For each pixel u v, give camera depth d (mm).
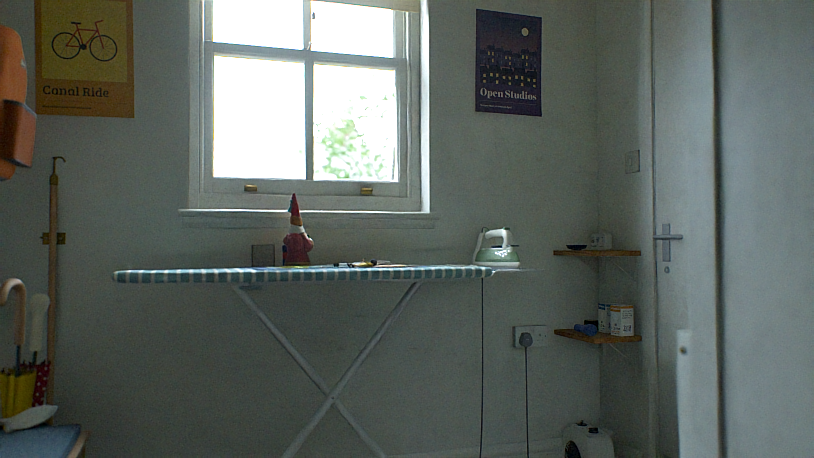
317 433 2503
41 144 2238
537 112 2815
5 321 2193
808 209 1243
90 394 2267
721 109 1446
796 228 1267
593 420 2875
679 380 1669
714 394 1451
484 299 2729
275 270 2078
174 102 2372
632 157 2667
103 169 2295
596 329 2612
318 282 2205
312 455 2496
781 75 1301
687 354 1643
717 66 1457
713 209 1455
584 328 2631
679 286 2424
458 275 2252
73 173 2266
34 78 2236
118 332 2298
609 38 2833
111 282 2295
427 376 2644
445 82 2697
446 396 2667
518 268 2401
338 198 2661
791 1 1281
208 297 2392
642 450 2618
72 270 2258
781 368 1298
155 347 2334
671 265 2464
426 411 2640
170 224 2358
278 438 2458
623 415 2732
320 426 2507
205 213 2358
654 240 2553
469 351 2703
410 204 2754
